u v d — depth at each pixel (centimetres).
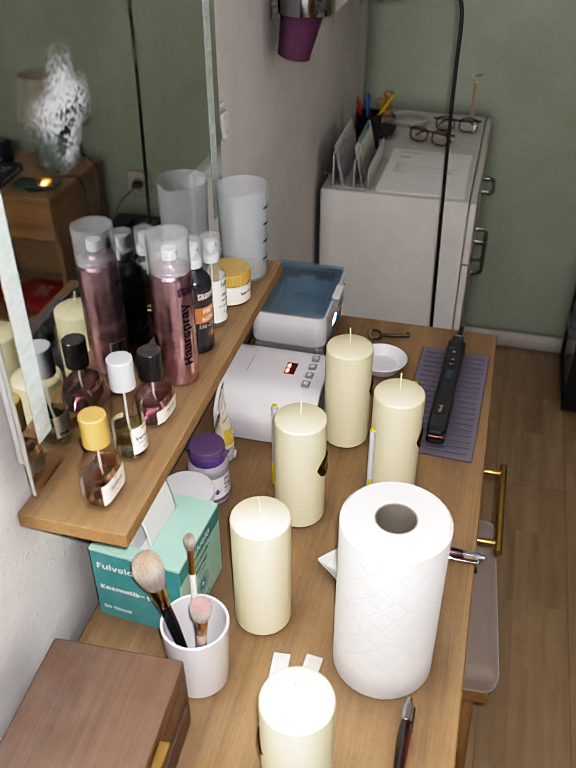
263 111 148.3
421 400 110.2
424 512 84.5
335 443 128.1
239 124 135.7
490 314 285.8
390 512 86.2
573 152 247.7
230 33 124.8
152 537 96.0
